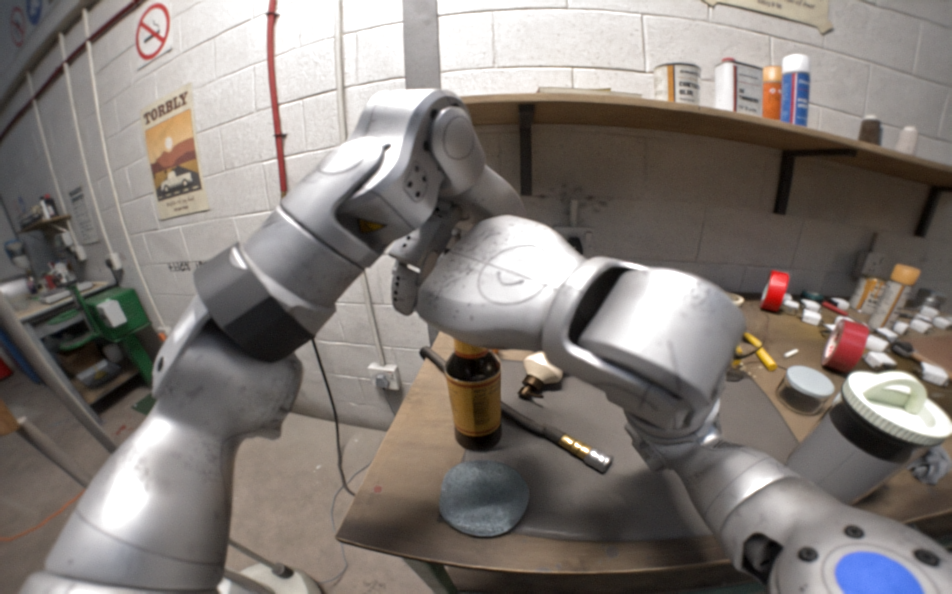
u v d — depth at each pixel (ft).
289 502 3.168
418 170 0.449
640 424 0.501
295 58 2.276
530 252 0.469
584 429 1.251
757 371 1.458
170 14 1.982
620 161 2.390
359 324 3.643
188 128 2.731
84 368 4.390
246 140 2.755
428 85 2.310
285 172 2.848
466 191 0.621
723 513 0.371
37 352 0.656
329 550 2.588
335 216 0.431
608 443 1.155
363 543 0.768
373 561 2.516
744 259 2.536
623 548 0.705
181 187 3.137
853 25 1.181
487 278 0.485
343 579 2.260
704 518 0.421
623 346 0.296
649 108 1.512
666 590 1.607
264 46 2.218
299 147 2.738
